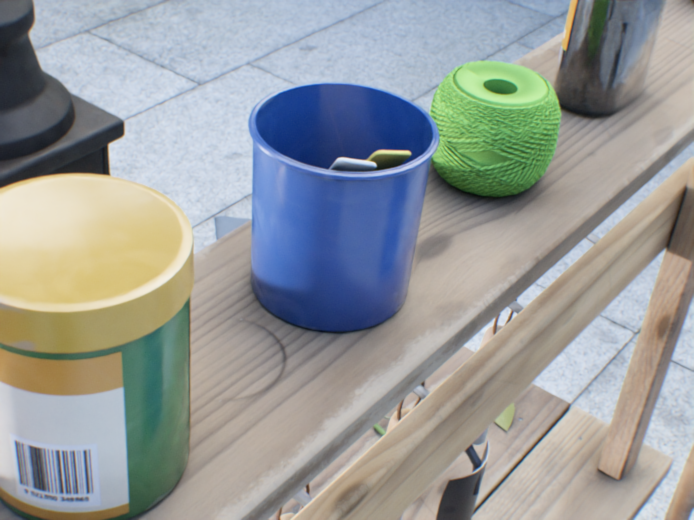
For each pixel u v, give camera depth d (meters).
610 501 1.183
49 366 0.371
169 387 0.406
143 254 0.385
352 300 0.519
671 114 0.746
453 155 0.622
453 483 0.985
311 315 0.524
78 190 0.414
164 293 0.375
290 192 0.488
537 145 0.616
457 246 0.599
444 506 1.003
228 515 0.435
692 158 1.046
